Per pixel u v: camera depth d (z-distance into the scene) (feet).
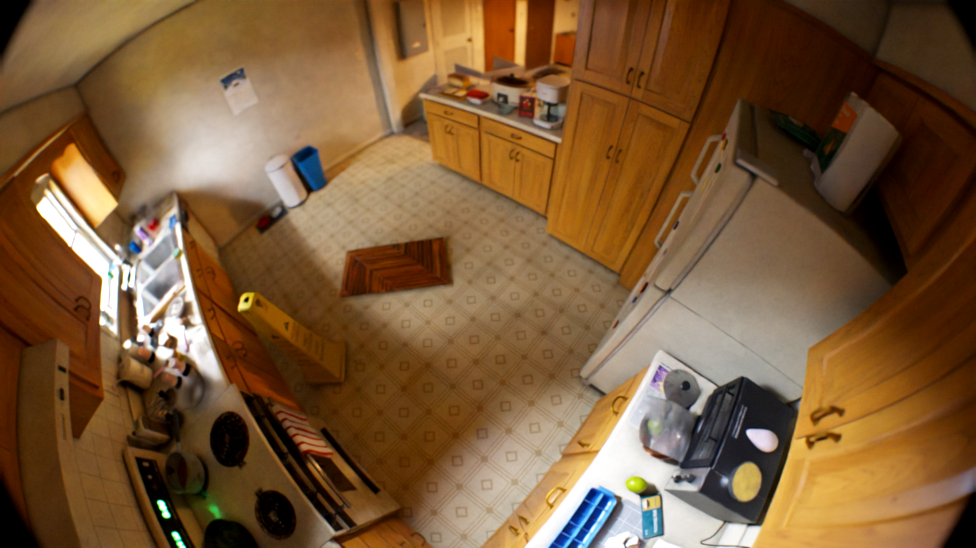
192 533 1.609
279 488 2.411
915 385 0.451
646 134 4.524
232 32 5.058
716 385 3.236
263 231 8.996
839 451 0.826
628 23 3.367
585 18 3.702
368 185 10.160
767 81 2.590
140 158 4.689
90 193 2.851
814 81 2.043
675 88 3.637
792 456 1.221
